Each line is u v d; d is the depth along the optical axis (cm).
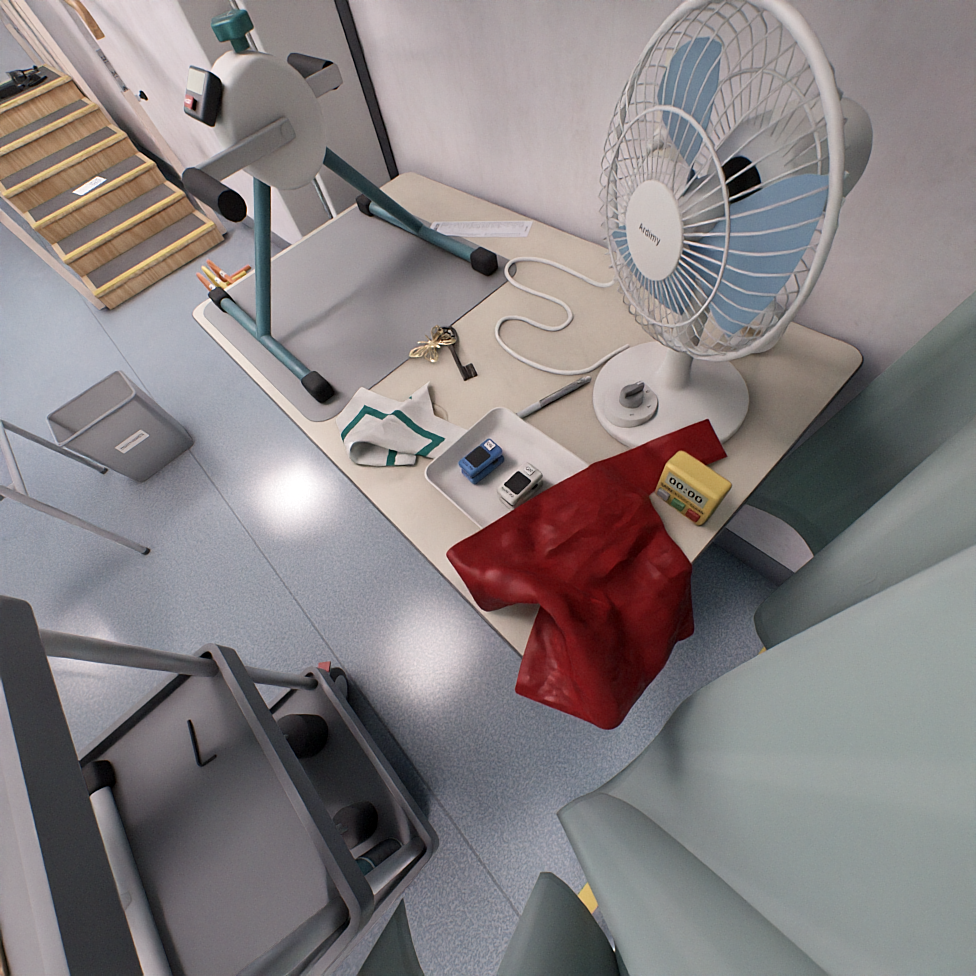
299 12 82.5
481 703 113.7
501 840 99.2
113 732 69.7
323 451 66.8
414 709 115.6
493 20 67.9
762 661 28.9
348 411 69.6
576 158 73.7
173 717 71.2
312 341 79.8
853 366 58.4
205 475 169.1
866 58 43.2
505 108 77.1
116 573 153.4
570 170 76.1
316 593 136.8
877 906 19.2
